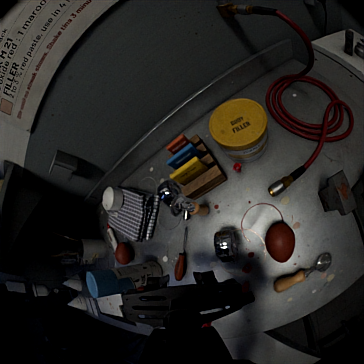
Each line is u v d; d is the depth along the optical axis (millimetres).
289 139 261
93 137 371
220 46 262
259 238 247
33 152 294
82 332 1487
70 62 180
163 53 251
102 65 224
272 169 271
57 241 860
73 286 552
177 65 288
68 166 355
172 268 330
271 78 319
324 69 212
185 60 281
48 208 535
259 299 194
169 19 180
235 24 205
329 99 200
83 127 330
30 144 269
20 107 173
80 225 661
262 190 273
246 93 358
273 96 294
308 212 202
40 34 79
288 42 224
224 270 262
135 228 362
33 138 263
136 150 446
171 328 71
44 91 190
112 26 157
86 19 114
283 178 237
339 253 129
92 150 407
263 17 176
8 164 242
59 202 537
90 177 500
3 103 126
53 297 2028
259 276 217
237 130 249
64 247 874
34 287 380
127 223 383
